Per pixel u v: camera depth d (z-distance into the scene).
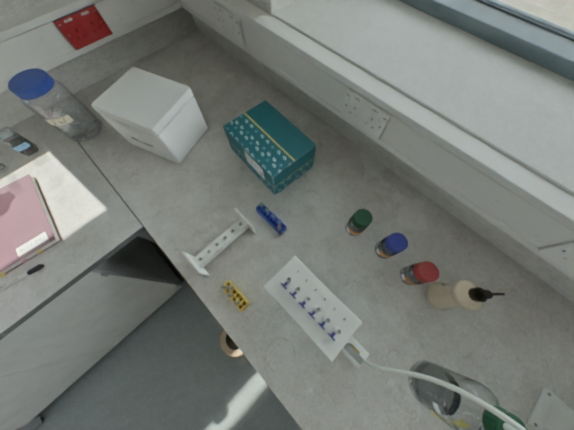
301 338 0.585
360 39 0.654
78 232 0.699
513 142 0.506
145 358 1.330
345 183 0.768
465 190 0.564
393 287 0.635
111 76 0.979
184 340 1.367
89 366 1.206
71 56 0.818
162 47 1.055
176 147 0.747
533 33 0.607
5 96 0.807
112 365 1.316
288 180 0.733
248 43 0.798
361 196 0.748
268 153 0.671
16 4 0.698
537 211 0.474
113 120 0.695
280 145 0.683
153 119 0.648
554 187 0.466
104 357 1.332
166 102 0.674
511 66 0.607
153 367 1.312
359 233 0.660
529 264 0.638
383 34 0.663
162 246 0.682
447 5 0.660
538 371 0.557
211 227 0.705
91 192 0.754
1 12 0.688
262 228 0.704
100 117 0.886
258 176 0.764
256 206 0.734
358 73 0.603
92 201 0.741
